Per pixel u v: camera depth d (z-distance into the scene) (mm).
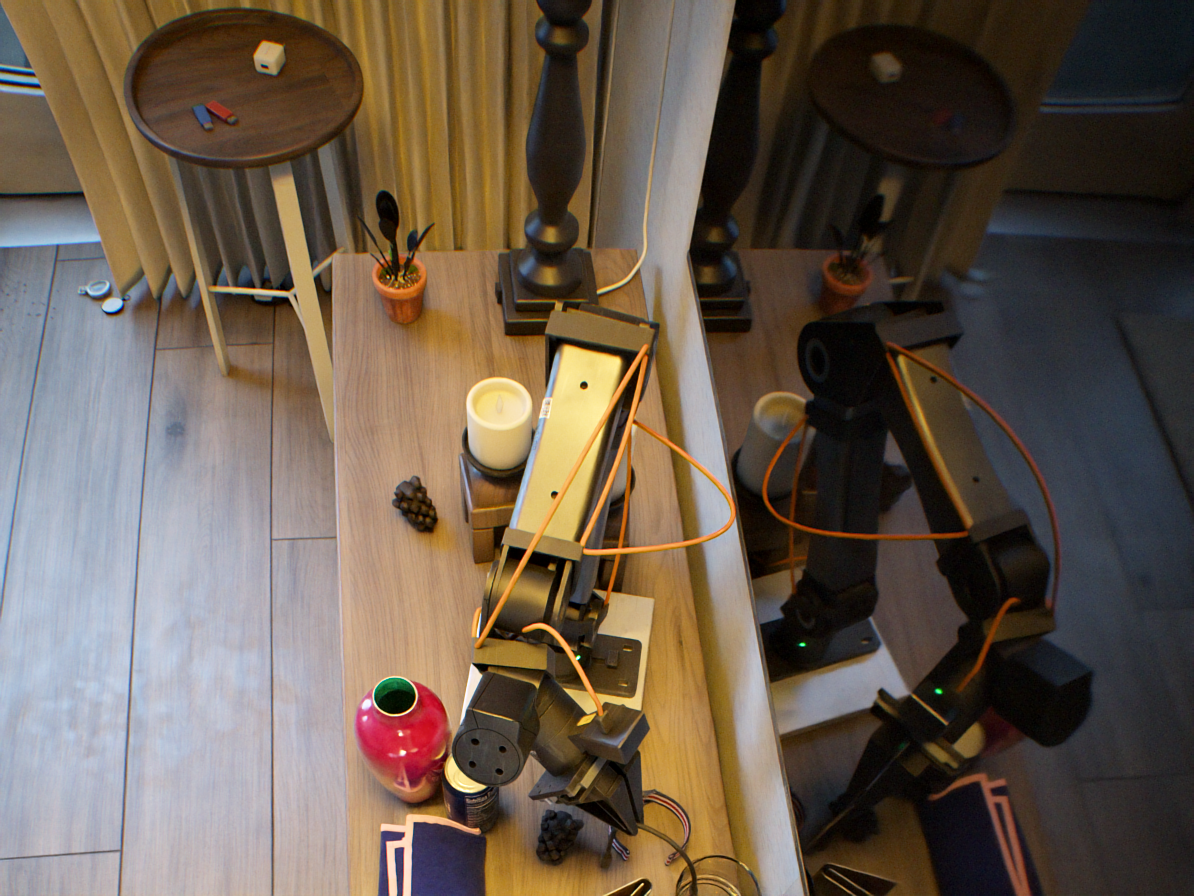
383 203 1186
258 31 1497
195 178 1865
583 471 784
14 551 1811
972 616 498
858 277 599
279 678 1767
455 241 2070
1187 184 321
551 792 860
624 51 1537
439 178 1897
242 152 1399
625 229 1661
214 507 1876
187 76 1449
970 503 491
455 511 1244
